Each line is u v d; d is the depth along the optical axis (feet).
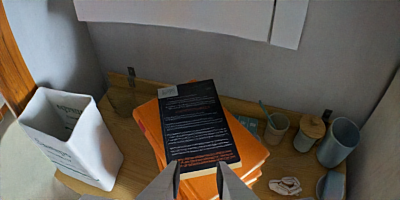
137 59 2.082
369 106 1.600
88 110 1.237
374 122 1.480
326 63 1.500
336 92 1.646
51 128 1.519
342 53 1.386
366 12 1.086
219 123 1.220
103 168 1.469
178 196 1.116
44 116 1.425
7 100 1.249
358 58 1.353
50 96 1.398
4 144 4.704
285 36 0.884
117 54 2.112
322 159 1.700
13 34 1.075
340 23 1.237
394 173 0.982
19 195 3.715
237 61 1.768
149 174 1.726
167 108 1.286
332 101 1.725
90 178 1.464
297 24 0.824
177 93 1.363
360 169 1.527
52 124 1.532
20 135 5.023
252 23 0.893
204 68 1.925
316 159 1.784
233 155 1.087
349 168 1.757
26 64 1.293
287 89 1.806
